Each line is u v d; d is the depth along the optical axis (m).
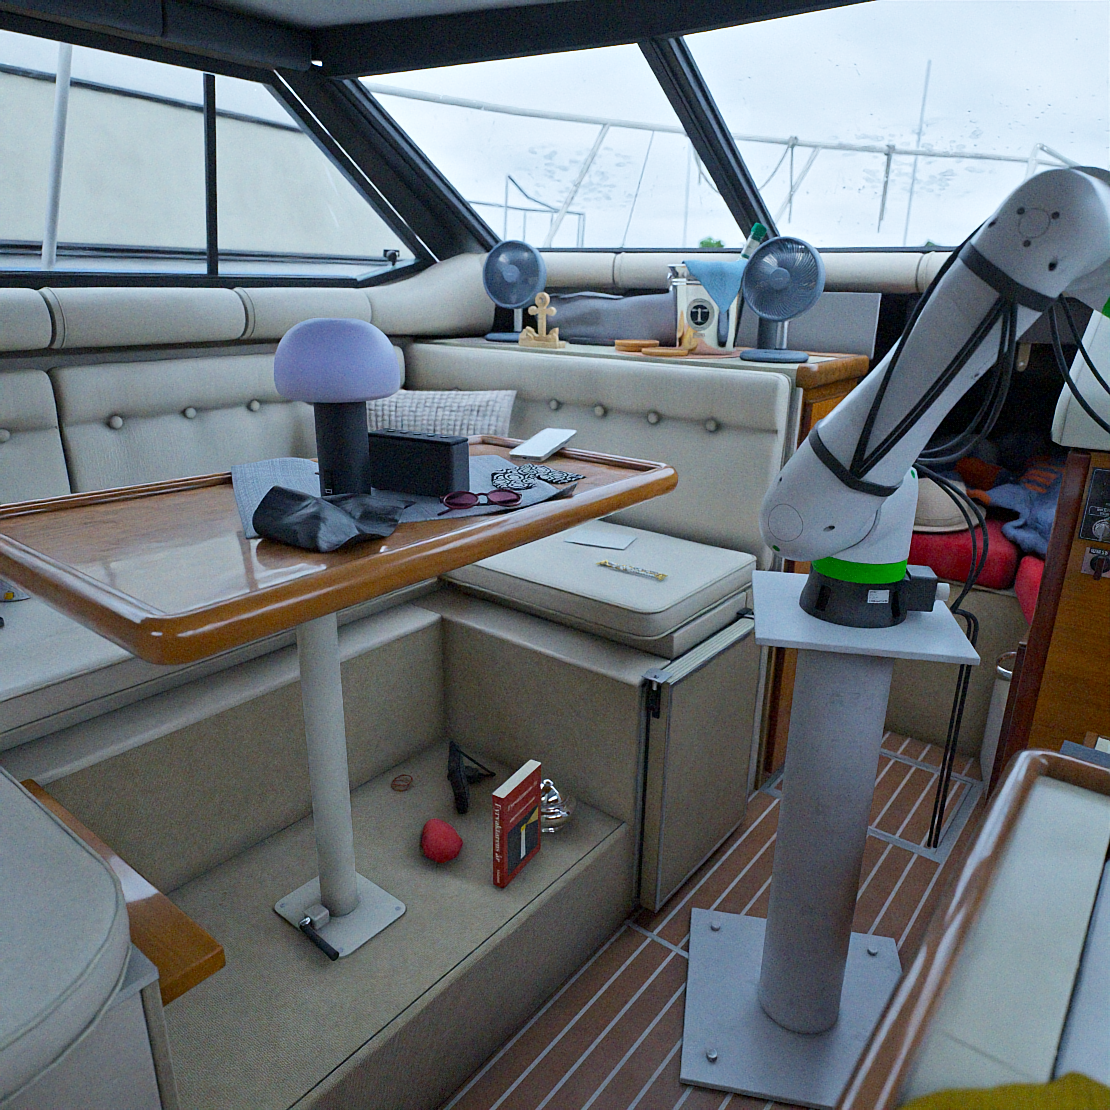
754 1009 1.504
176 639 0.796
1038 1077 0.510
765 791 2.168
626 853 1.666
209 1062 1.147
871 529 1.124
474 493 1.241
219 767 1.483
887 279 2.083
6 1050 0.679
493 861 1.471
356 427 1.249
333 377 1.162
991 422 0.921
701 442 1.953
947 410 0.938
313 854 1.562
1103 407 1.223
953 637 1.175
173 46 1.788
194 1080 1.121
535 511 1.199
